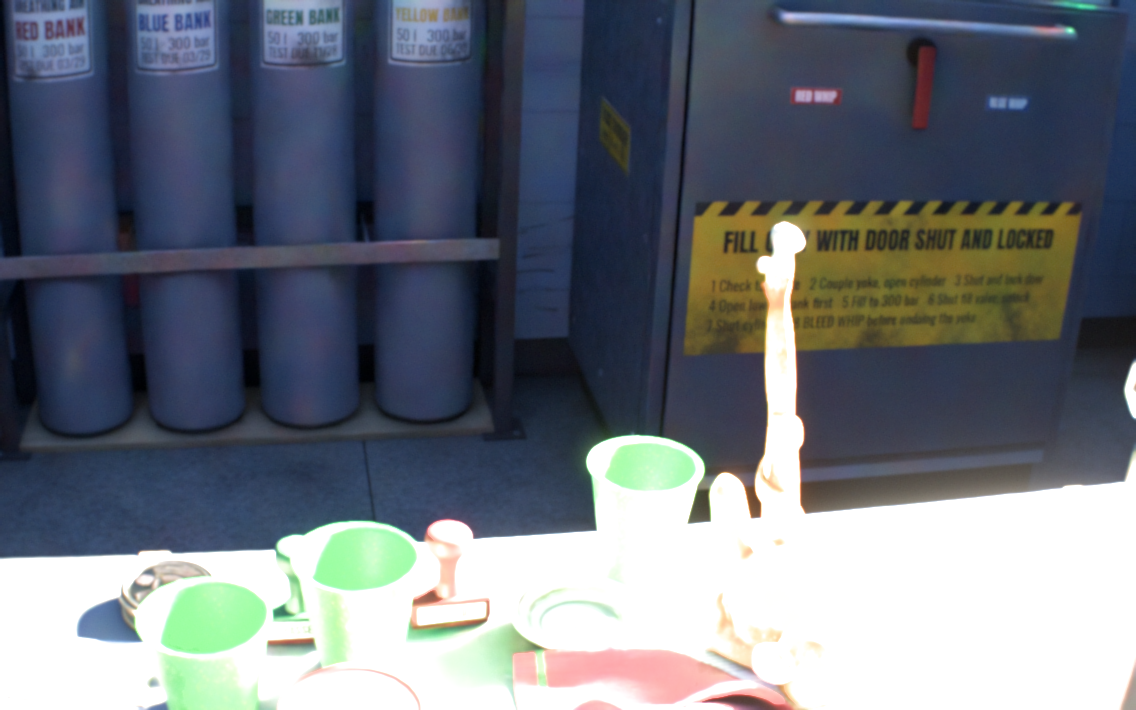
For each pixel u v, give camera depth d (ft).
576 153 10.531
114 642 3.089
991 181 8.409
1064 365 9.157
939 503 9.542
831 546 3.662
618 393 9.345
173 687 2.610
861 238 8.393
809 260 8.386
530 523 9.124
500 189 9.508
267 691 2.988
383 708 2.696
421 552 3.560
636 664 3.109
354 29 9.128
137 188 9.188
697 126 7.893
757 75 7.832
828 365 8.722
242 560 3.473
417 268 9.664
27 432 9.750
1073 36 7.844
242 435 9.910
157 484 9.318
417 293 9.740
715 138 7.944
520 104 9.262
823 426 8.905
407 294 9.754
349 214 9.578
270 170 9.239
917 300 8.654
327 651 2.903
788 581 3.077
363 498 9.315
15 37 8.498
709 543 3.660
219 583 2.779
